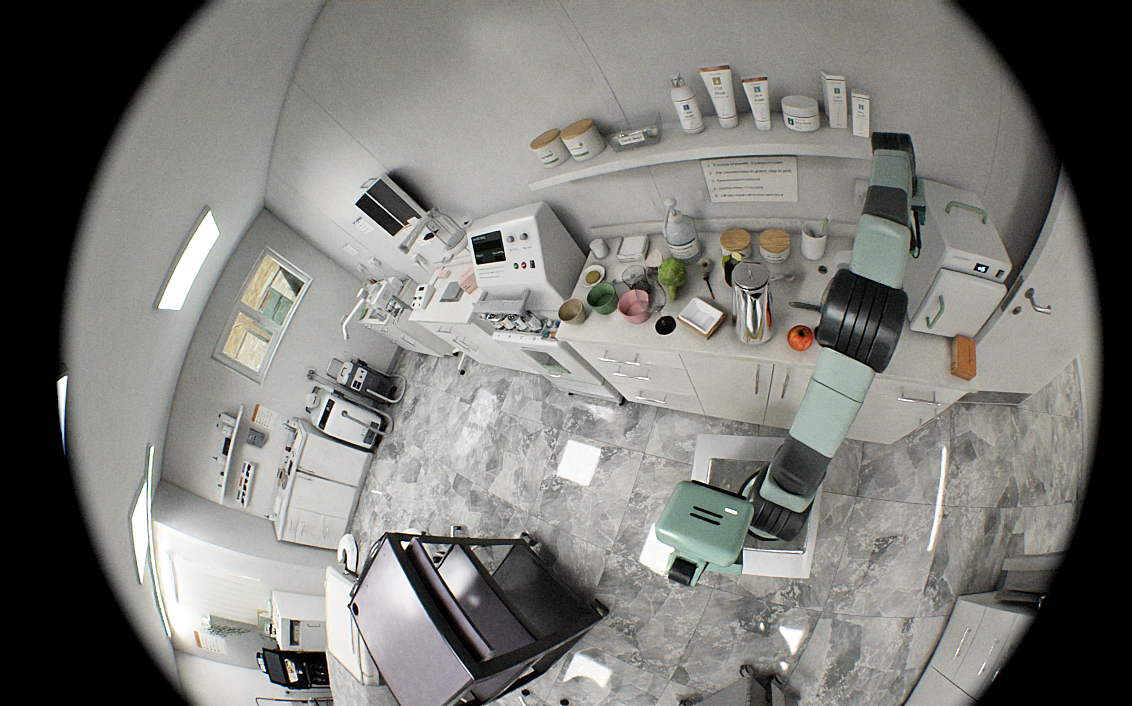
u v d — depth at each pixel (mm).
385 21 479
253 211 1644
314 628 1560
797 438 358
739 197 886
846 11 199
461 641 738
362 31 497
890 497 977
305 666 1215
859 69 320
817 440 332
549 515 1838
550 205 1256
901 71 238
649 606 1331
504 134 946
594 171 796
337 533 2568
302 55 519
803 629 910
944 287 396
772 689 637
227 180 767
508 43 593
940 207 361
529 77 704
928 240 424
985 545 452
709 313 910
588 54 595
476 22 523
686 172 888
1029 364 360
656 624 1265
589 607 1321
